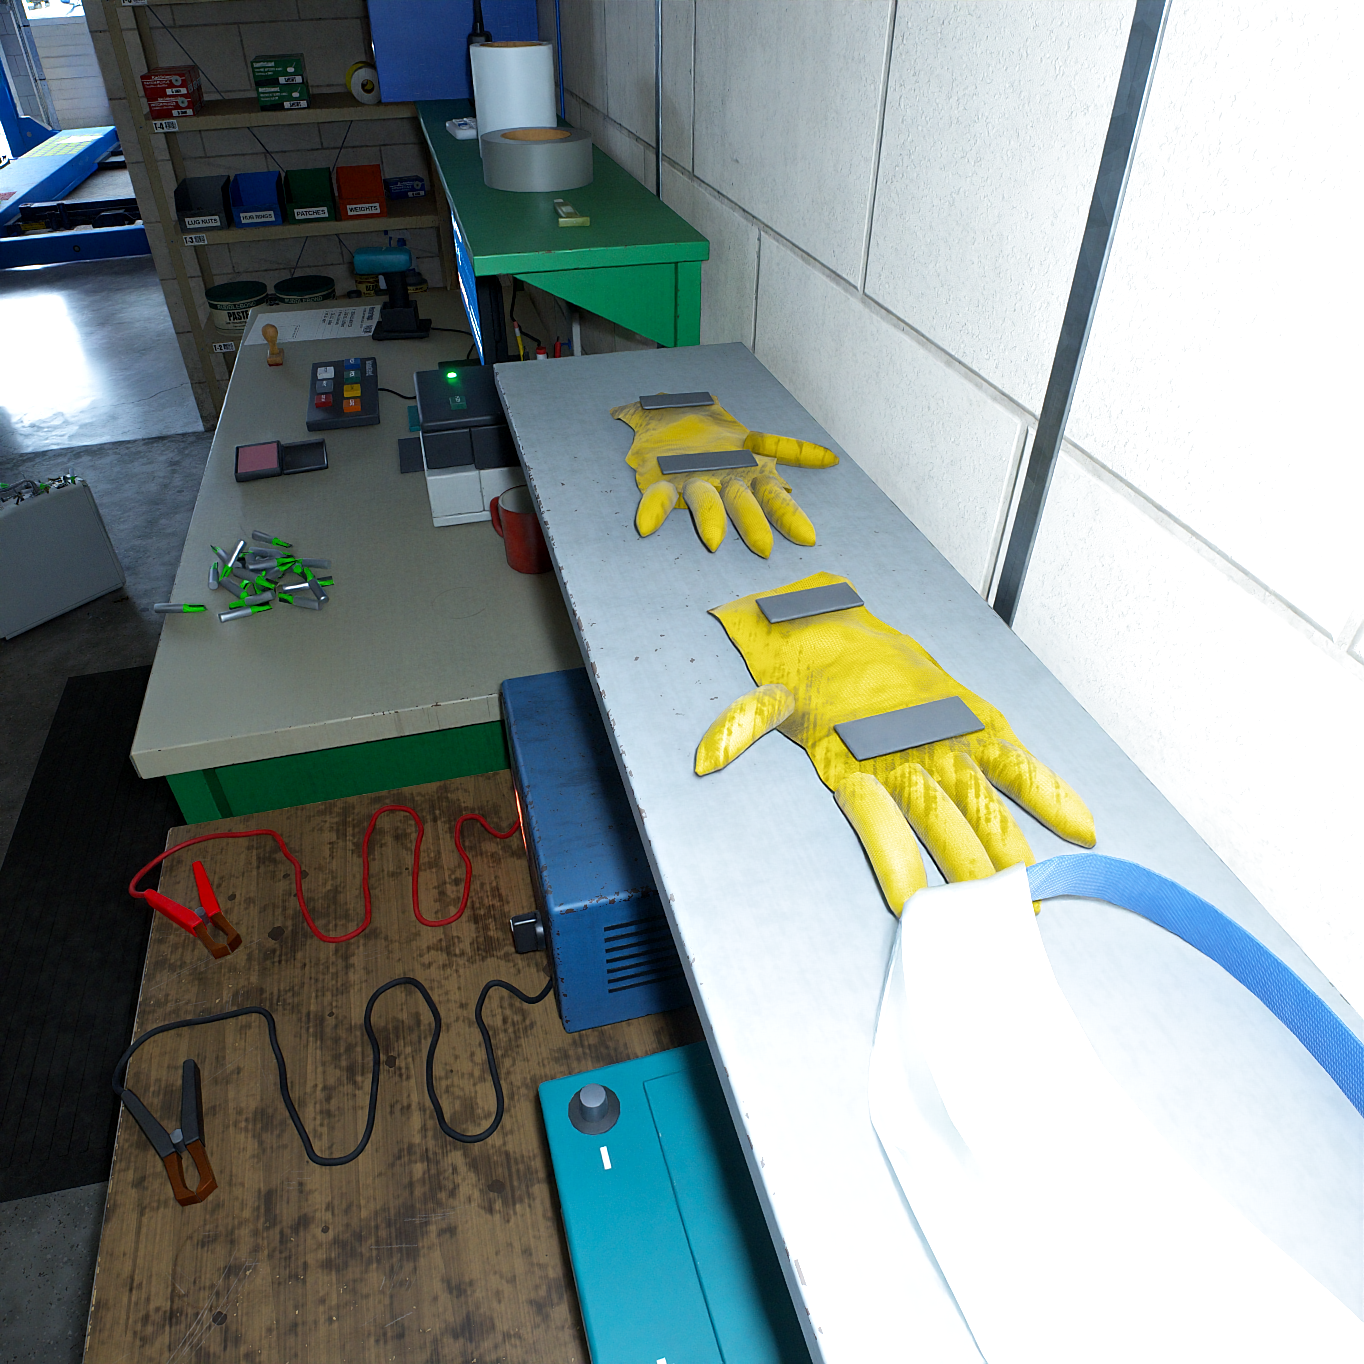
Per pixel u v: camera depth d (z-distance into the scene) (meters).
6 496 3.412
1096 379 0.415
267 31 3.094
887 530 0.566
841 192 0.622
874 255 0.593
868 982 0.324
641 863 0.740
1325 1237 0.256
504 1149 0.741
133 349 4.625
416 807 1.031
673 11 0.895
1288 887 0.354
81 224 6.411
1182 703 0.396
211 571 1.265
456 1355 0.628
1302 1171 0.271
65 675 2.584
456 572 1.290
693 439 0.636
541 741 0.848
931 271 0.532
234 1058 0.797
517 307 2.192
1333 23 0.276
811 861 0.366
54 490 2.649
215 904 0.902
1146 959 0.331
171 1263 0.668
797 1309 0.255
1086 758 0.412
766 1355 0.457
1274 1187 0.268
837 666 0.441
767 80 0.707
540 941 0.807
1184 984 0.323
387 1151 0.738
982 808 0.364
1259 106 0.308
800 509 0.551
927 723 0.395
